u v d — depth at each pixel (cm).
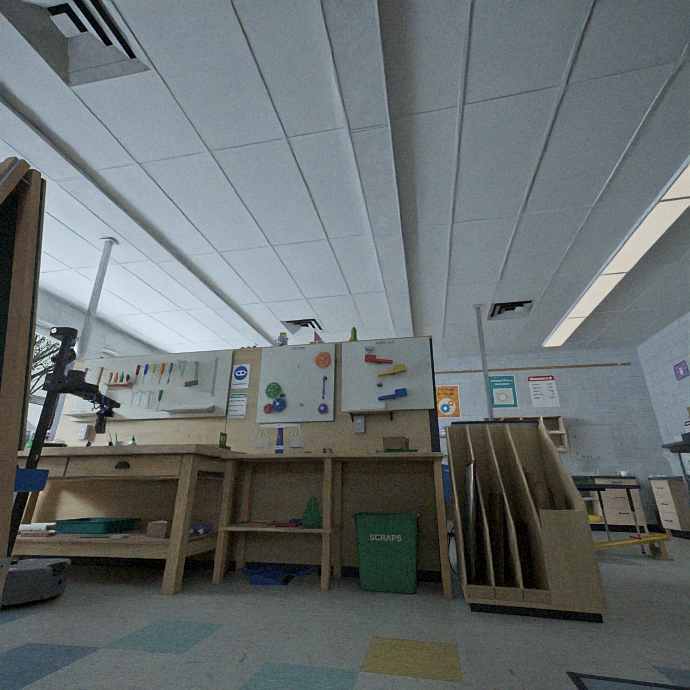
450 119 266.7
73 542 227.5
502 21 212.7
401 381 278.7
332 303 529.8
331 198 338.6
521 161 300.1
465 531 229.1
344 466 267.5
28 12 214.5
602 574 270.9
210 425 301.7
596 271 447.9
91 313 370.6
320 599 196.9
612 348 686.1
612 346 678.2
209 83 245.2
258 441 289.0
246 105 258.4
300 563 254.5
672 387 591.7
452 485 221.8
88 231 387.2
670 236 387.9
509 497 238.3
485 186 324.4
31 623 165.1
